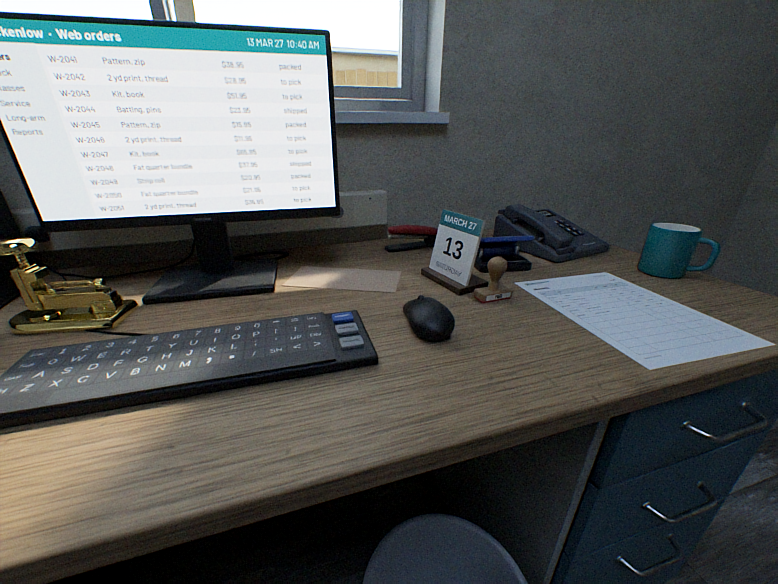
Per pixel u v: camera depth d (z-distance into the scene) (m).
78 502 0.272
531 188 1.031
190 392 0.377
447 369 0.422
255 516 0.281
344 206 0.844
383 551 0.661
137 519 0.260
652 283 0.658
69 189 0.542
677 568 0.775
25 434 0.334
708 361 0.434
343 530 0.955
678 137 1.120
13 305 0.590
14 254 0.484
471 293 0.622
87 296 0.518
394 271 0.721
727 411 0.522
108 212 0.567
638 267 0.717
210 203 0.597
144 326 0.522
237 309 0.571
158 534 0.259
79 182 0.542
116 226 0.579
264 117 0.563
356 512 1.001
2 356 0.453
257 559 0.891
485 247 0.748
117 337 0.494
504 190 1.006
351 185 0.869
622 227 1.206
